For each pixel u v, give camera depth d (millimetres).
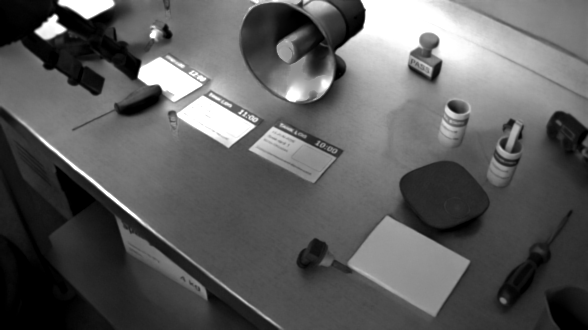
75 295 1685
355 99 913
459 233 743
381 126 873
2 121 1698
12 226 1849
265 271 701
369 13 1079
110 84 928
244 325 1403
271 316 661
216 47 997
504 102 919
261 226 746
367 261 704
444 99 919
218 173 804
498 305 672
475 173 814
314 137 851
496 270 705
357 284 691
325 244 686
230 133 853
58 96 908
